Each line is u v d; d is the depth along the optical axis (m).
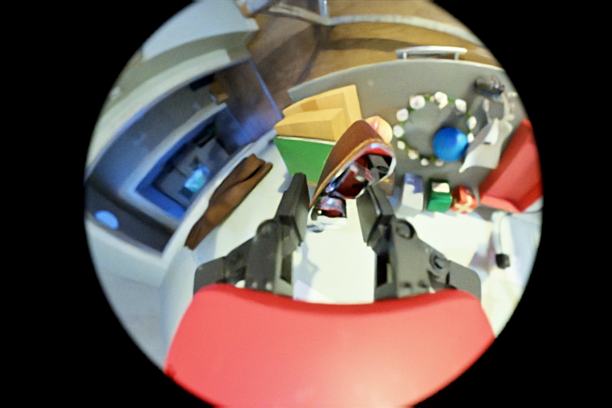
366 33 0.383
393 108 0.220
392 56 0.436
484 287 0.123
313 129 0.224
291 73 0.831
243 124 1.823
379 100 0.223
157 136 0.896
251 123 1.708
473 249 0.192
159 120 0.848
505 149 0.095
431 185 0.280
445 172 0.249
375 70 0.173
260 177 0.743
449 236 0.250
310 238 0.429
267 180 0.783
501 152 0.106
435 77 0.119
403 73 0.149
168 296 0.442
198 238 0.532
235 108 1.546
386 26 0.299
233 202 0.647
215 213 0.576
